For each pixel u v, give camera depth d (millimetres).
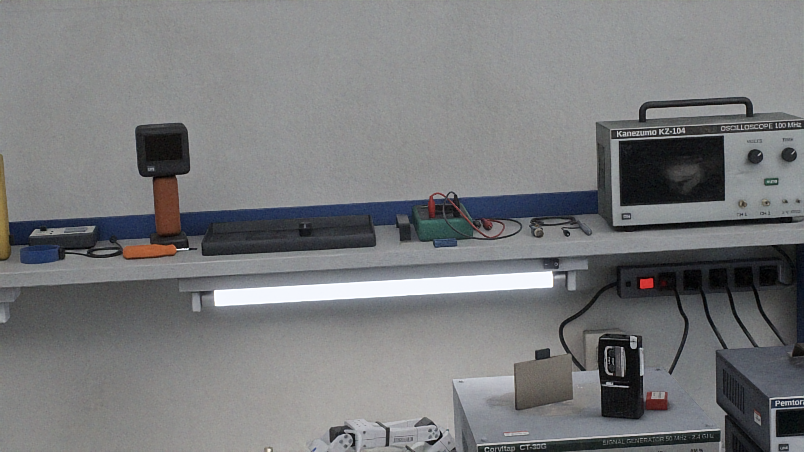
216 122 2781
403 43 2776
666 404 2286
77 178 2783
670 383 2433
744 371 2385
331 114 2789
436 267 2536
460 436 2424
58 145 2773
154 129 2556
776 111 2829
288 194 2807
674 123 2577
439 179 2817
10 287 2474
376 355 2861
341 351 2856
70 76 2755
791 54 2814
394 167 2809
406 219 2629
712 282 2817
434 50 2781
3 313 2524
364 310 2847
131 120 2772
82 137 2773
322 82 2779
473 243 2531
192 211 2803
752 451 2343
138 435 2861
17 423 2846
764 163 2553
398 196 2818
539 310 2863
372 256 2495
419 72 2785
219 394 2857
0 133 2764
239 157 2792
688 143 2541
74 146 2774
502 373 2878
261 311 2837
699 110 2822
